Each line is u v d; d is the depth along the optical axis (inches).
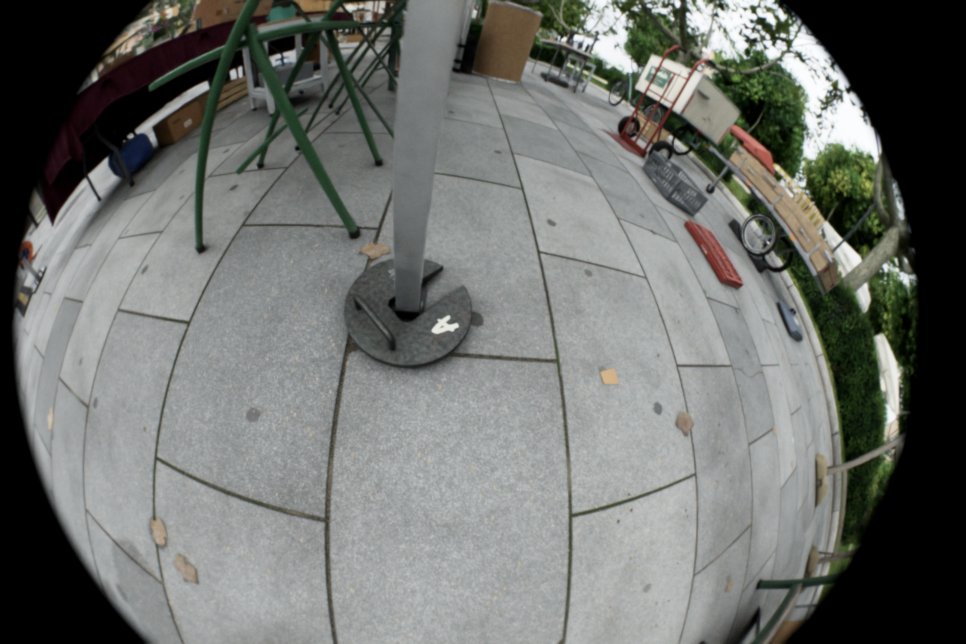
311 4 43.22
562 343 20.63
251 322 16.04
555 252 25.94
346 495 12.53
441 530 12.63
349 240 21.42
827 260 23.28
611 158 49.60
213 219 19.72
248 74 27.47
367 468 13.62
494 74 75.18
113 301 11.79
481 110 46.82
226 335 15.04
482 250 23.78
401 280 14.68
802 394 29.96
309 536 10.63
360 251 20.87
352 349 17.06
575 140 49.35
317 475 12.67
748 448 19.18
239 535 9.05
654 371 21.34
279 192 23.14
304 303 17.76
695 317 27.25
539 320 21.23
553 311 22.03
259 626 5.54
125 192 18.62
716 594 9.26
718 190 99.42
